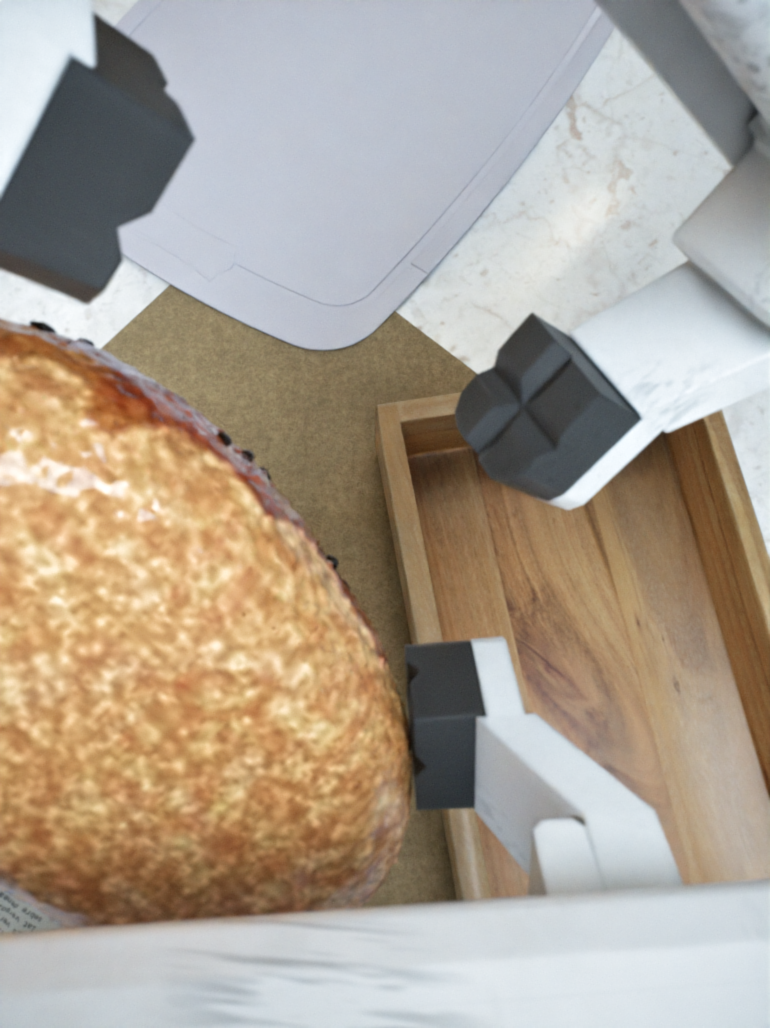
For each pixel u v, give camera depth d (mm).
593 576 376
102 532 85
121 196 60
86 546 85
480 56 480
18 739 90
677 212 454
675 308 108
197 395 412
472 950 69
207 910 102
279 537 96
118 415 87
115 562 86
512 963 68
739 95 97
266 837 100
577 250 445
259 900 102
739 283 99
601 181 459
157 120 57
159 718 92
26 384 85
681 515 386
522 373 105
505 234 447
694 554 381
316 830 101
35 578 85
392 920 72
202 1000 66
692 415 104
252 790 97
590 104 475
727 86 96
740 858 342
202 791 96
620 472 392
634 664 365
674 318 107
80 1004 67
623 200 455
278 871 102
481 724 103
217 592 89
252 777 97
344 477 400
